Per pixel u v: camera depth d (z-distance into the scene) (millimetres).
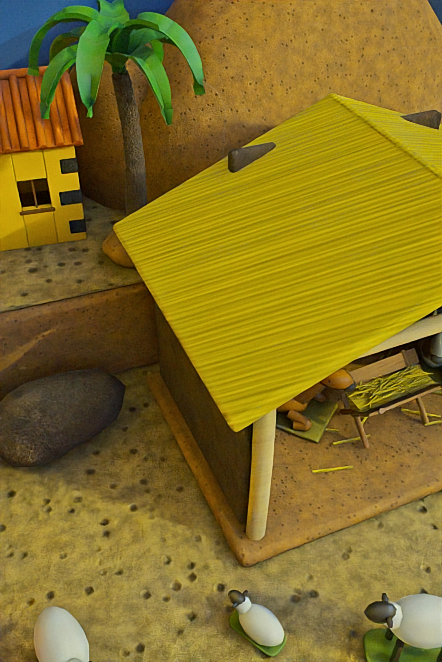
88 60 407
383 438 506
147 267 428
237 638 407
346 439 506
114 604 423
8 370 524
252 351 360
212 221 433
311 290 371
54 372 541
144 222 456
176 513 470
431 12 575
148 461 503
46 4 613
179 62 519
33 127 498
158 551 449
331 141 441
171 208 455
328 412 519
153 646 404
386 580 435
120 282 518
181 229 439
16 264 535
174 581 434
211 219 435
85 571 439
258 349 359
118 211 591
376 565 442
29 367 529
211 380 357
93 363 549
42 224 542
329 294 365
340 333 347
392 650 399
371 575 437
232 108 516
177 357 486
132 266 525
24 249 550
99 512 471
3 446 470
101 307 518
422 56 561
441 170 397
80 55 405
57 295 507
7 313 498
